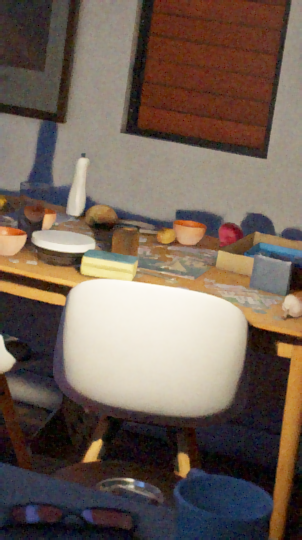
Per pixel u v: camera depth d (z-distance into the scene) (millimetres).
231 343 2561
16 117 4582
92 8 4394
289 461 2717
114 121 4446
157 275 2903
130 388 2628
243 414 3710
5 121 4601
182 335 2549
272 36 4262
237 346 2570
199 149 4353
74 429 3659
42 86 4503
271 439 3678
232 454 3733
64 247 2836
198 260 3147
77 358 2628
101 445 2794
